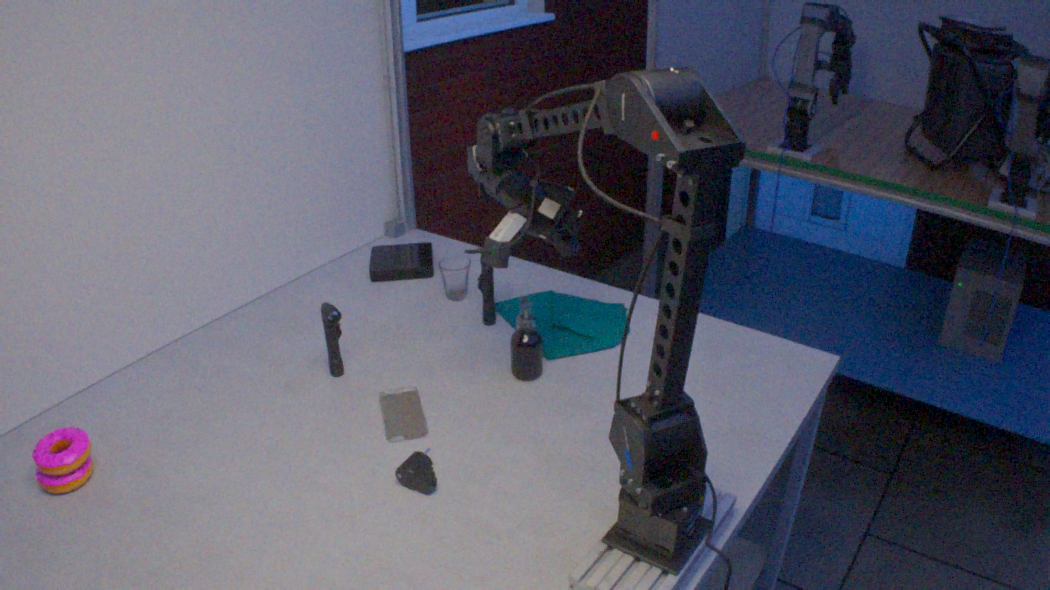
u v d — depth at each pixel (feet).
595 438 4.040
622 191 11.349
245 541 3.376
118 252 4.426
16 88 3.552
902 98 9.063
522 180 3.808
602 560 3.144
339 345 4.521
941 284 9.394
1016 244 9.394
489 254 3.947
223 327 5.120
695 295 2.654
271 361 4.737
